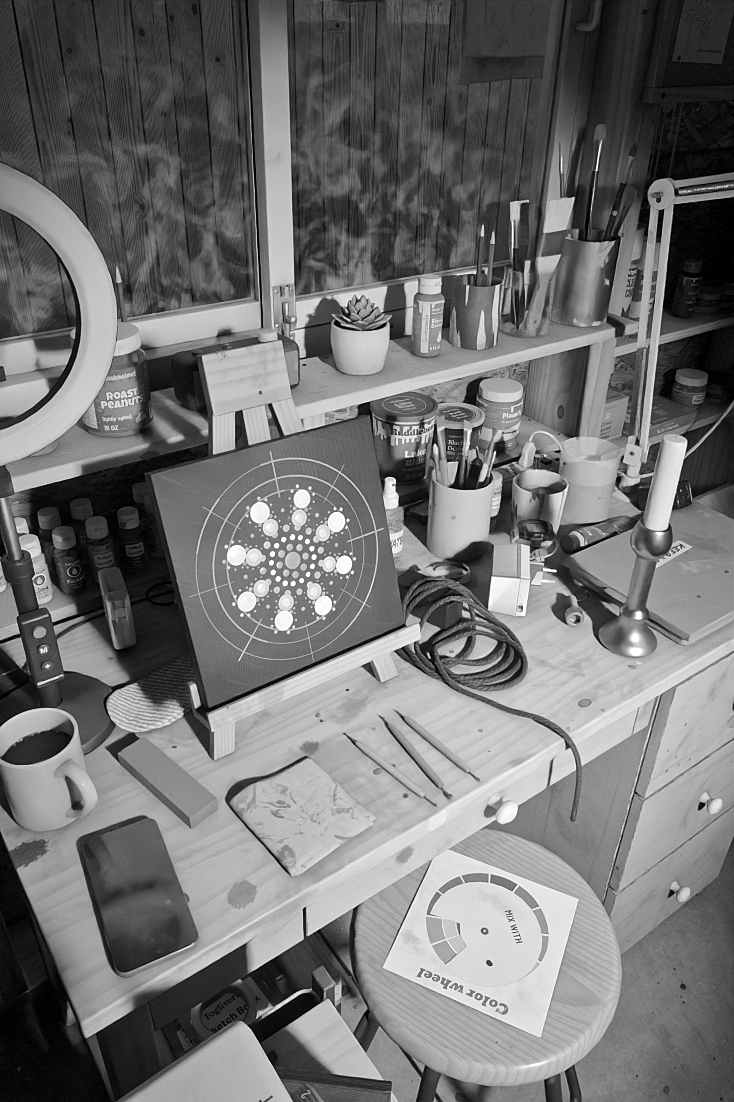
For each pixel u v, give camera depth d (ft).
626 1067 4.514
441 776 2.952
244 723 3.152
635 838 4.069
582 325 4.544
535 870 3.441
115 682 3.329
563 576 4.031
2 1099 4.318
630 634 3.518
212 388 2.695
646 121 4.445
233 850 2.673
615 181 4.522
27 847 2.666
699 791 4.313
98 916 2.469
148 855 2.616
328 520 2.964
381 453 4.684
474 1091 4.397
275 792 2.838
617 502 4.664
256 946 2.678
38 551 3.610
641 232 4.988
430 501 4.073
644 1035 4.659
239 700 2.818
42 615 2.805
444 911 3.264
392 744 3.077
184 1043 4.421
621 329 4.588
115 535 4.220
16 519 3.729
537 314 4.373
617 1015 4.750
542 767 3.292
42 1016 4.677
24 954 4.851
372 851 2.683
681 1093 4.410
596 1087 4.426
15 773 2.552
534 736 3.126
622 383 6.146
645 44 4.200
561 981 3.049
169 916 2.441
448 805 2.844
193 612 2.729
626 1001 4.819
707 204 5.788
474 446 4.503
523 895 3.335
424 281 3.912
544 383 5.398
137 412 3.238
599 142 4.390
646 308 4.261
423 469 4.748
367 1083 1.793
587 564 3.947
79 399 2.535
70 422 2.551
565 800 4.390
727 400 6.486
